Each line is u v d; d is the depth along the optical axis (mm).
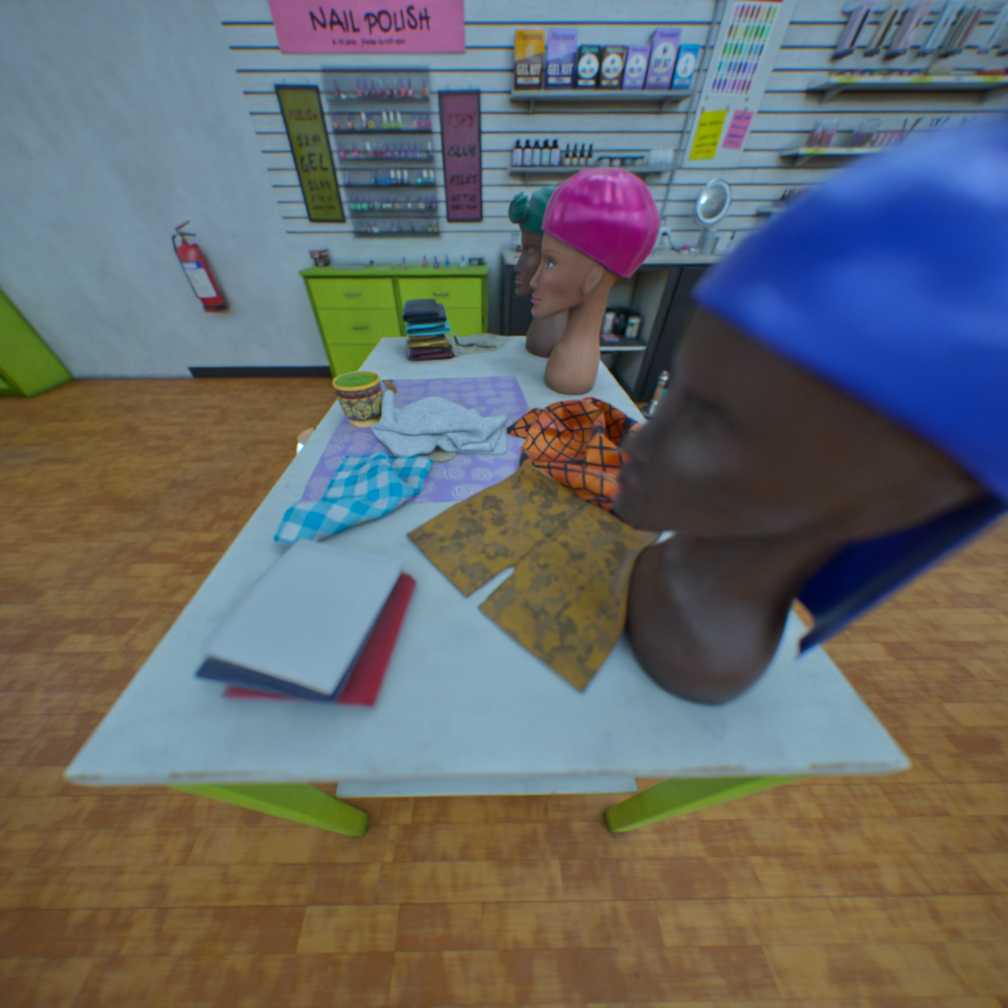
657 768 273
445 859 786
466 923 716
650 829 823
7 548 1503
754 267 148
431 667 331
